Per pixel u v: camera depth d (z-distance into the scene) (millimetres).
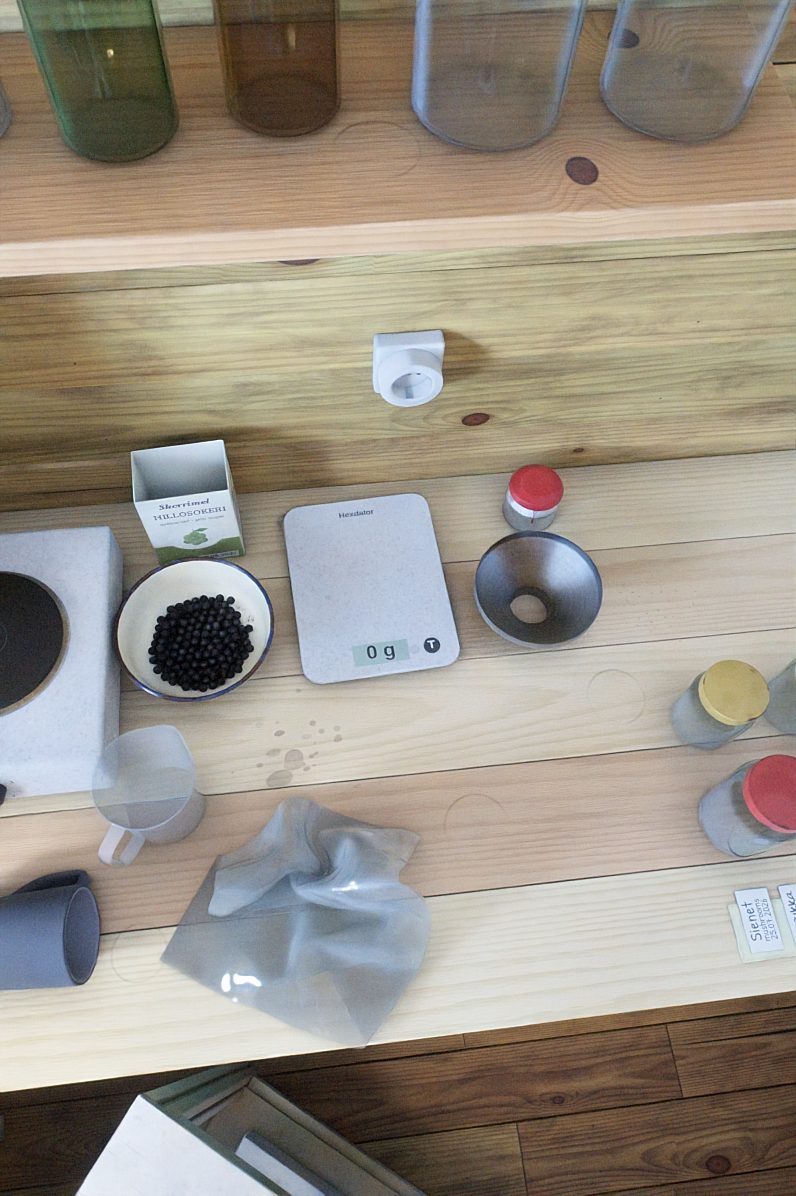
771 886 858
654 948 830
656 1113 1543
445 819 880
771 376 964
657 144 519
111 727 868
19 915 753
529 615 986
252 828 870
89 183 490
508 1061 1574
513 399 949
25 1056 775
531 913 841
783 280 831
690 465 1086
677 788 900
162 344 815
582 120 527
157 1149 798
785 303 860
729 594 1005
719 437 1062
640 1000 809
